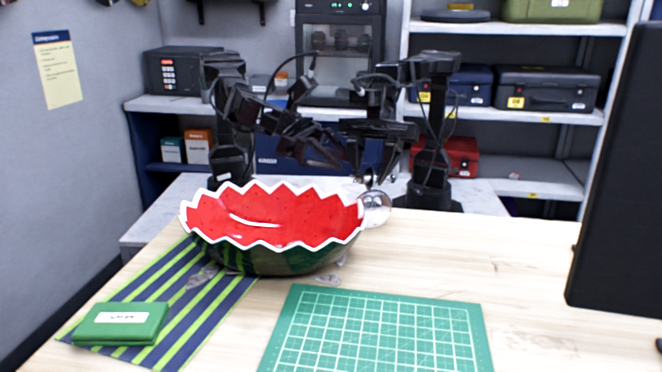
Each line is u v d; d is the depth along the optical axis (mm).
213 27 2594
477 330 655
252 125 891
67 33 1924
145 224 1249
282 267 723
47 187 1878
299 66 2171
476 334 647
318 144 812
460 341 634
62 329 659
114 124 2279
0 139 1643
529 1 1877
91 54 2079
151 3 2523
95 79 2117
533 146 2550
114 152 2296
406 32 1924
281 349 619
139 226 1239
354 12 2032
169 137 2567
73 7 1948
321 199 879
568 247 868
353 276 780
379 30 2044
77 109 2016
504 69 2058
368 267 804
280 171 2333
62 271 1998
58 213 1949
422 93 2115
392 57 2490
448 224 949
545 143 2532
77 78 2001
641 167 453
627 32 1785
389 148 806
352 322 669
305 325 663
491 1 2299
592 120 1940
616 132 447
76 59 1988
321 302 711
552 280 771
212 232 837
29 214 1797
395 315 683
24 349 1807
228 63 1081
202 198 843
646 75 421
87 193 2120
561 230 928
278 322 669
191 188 1469
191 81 2362
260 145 2294
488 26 1865
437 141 1178
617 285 508
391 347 623
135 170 2488
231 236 859
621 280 504
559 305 711
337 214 861
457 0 2324
